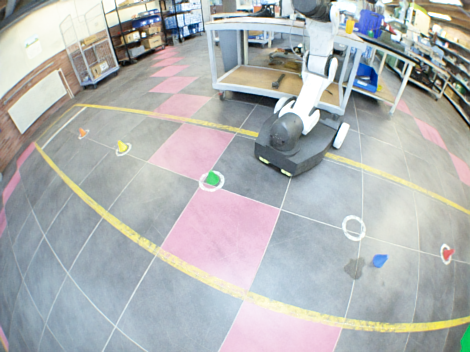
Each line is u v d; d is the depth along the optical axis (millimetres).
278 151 1011
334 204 993
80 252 819
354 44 871
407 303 553
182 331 612
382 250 782
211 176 1080
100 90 2510
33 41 1198
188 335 601
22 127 1694
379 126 1486
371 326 538
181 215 993
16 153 1704
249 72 1787
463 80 1755
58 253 789
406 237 799
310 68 920
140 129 1542
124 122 1657
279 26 1003
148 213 1003
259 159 1234
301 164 1003
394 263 720
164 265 815
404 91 2254
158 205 1036
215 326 634
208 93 1887
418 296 553
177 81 2207
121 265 799
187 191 1093
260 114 1576
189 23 4190
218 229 937
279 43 3651
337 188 1061
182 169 1206
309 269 780
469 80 1589
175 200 1056
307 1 464
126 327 590
